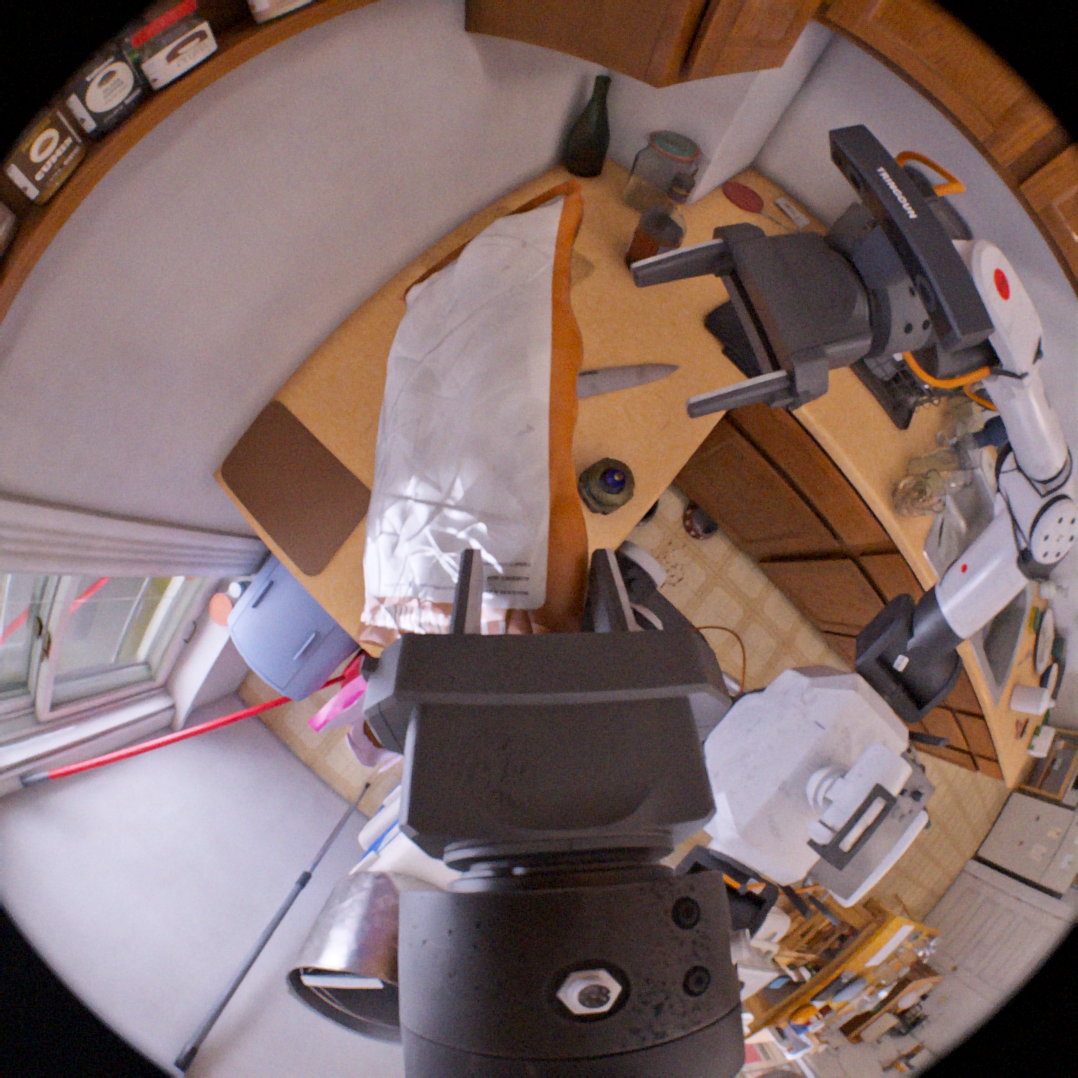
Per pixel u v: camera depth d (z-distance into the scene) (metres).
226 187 0.275
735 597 1.645
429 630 0.231
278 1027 0.290
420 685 0.117
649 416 0.715
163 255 0.271
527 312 0.211
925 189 0.096
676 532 1.645
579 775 0.101
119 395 0.342
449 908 0.064
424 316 0.255
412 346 0.257
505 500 0.207
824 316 0.189
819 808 0.340
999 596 0.277
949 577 0.352
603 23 0.205
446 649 0.128
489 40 0.310
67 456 0.295
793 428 0.824
